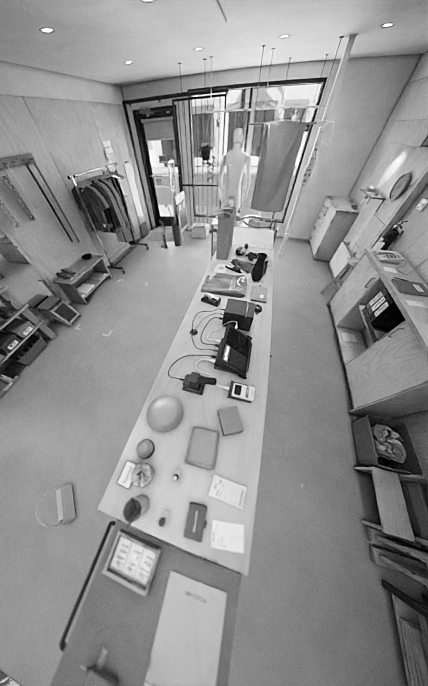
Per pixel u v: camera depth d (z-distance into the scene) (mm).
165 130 3123
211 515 615
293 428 1612
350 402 1716
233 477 683
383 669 819
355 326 2107
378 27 1337
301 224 3704
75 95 2158
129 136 3195
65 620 985
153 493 663
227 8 1104
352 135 2490
